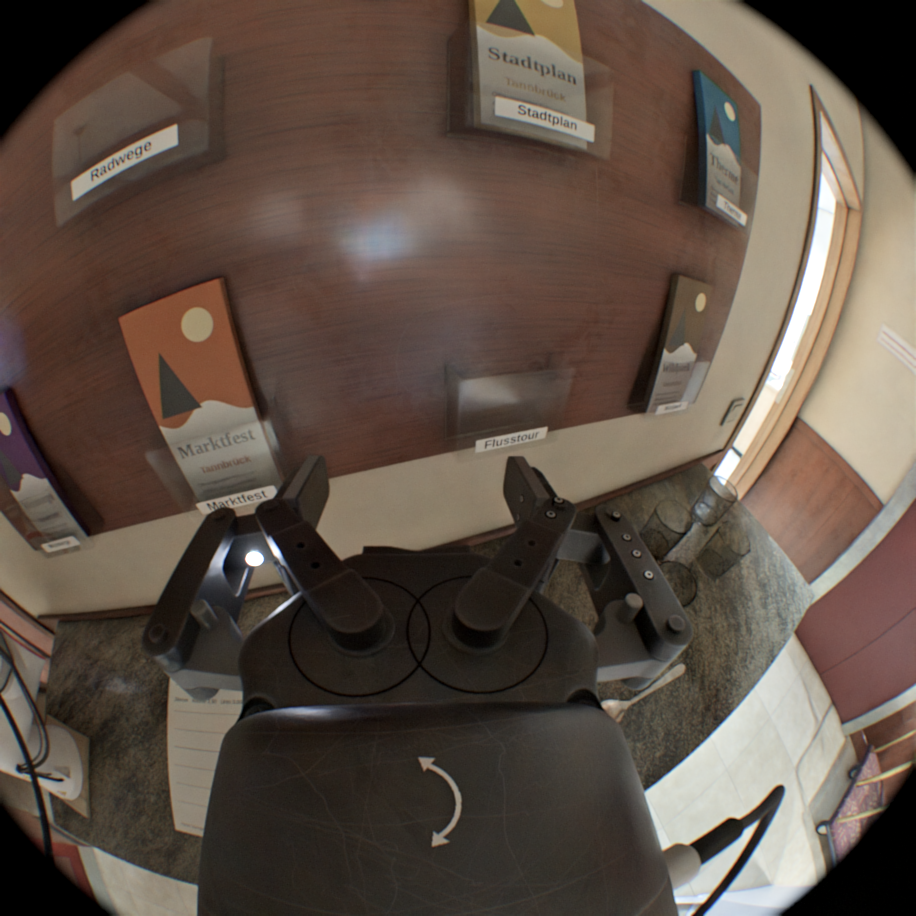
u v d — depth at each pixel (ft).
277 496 0.368
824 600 2.714
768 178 0.682
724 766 2.113
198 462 0.834
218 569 0.251
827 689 2.133
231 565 0.309
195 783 0.708
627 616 0.230
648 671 0.207
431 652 0.196
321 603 0.193
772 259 1.095
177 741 0.836
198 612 0.192
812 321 2.385
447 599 0.238
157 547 1.111
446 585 0.250
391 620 0.214
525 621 0.220
